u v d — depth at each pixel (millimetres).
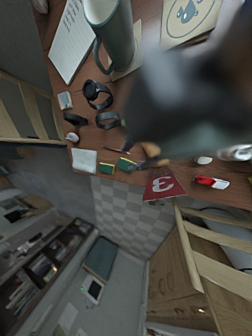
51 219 3259
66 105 313
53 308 1524
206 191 259
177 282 811
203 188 259
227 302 496
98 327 1416
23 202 3301
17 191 4419
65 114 252
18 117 649
